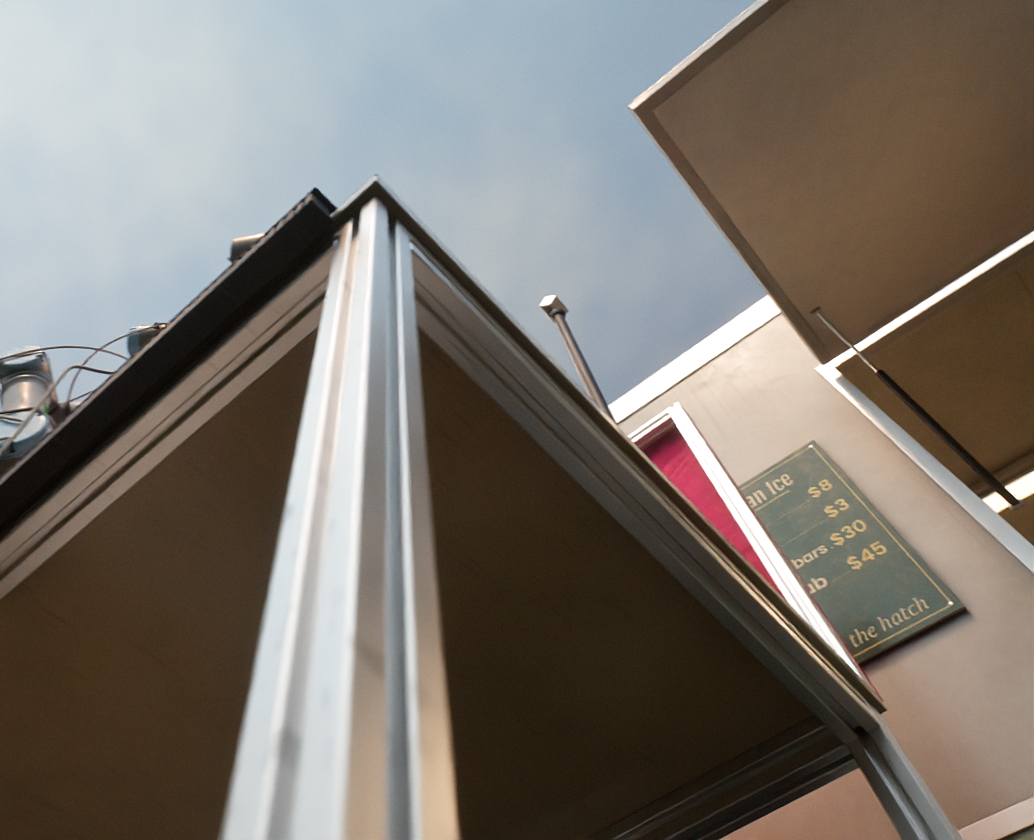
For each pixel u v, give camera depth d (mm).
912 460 1683
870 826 1280
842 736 939
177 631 917
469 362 723
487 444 819
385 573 285
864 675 1038
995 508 2592
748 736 1008
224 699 964
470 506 852
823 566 1633
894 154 1728
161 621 910
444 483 839
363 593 265
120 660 933
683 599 912
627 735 1004
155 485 832
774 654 884
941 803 1240
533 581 897
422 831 212
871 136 1702
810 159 1715
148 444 766
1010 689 1284
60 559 869
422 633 278
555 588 902
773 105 1648
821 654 943
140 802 1037
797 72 1618
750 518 1300
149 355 739
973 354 2416
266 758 230
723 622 862
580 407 798
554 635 932
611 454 769
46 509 781
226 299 717
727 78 1610
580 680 963
